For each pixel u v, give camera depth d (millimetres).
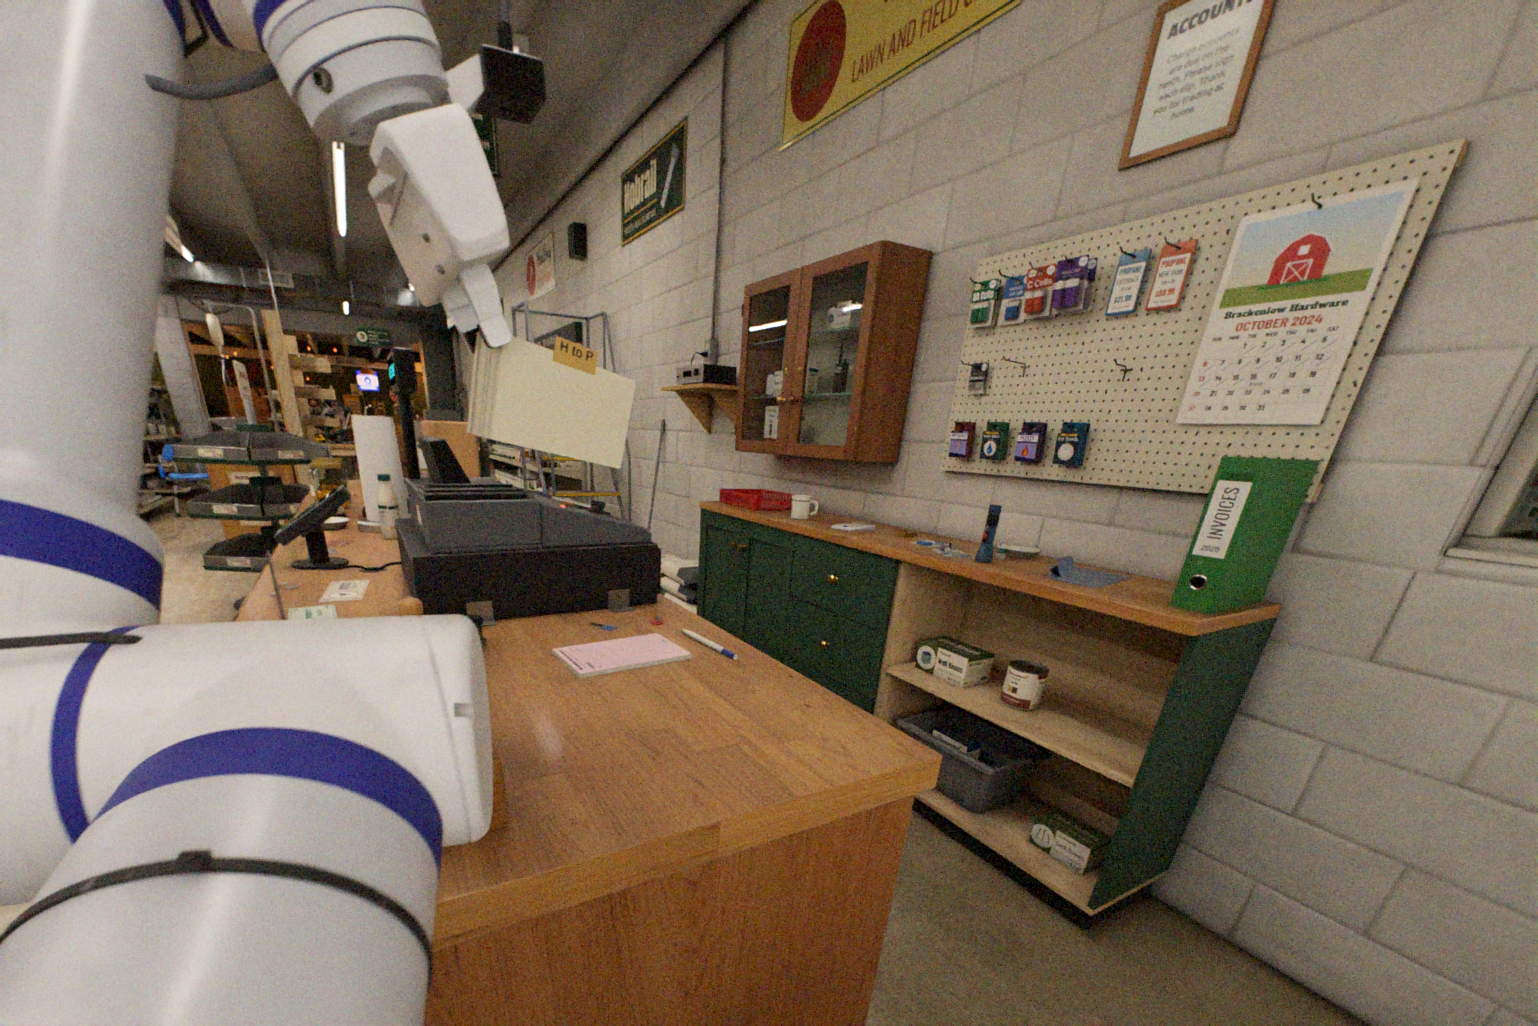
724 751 610
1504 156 1064
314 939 166
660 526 4383
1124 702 1749
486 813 301
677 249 3600
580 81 3885
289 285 7799
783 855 557
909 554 1877
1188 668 1295
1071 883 1650
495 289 419
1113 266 1595
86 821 228
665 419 4059
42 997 135
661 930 516
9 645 231
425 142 338
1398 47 1148
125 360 318
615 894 475
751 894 556
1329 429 1288
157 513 7518
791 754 609
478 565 941
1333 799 1390
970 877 1817
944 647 1999
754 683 779
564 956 474
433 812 250
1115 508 1705
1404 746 1278
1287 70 1281
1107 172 1598
